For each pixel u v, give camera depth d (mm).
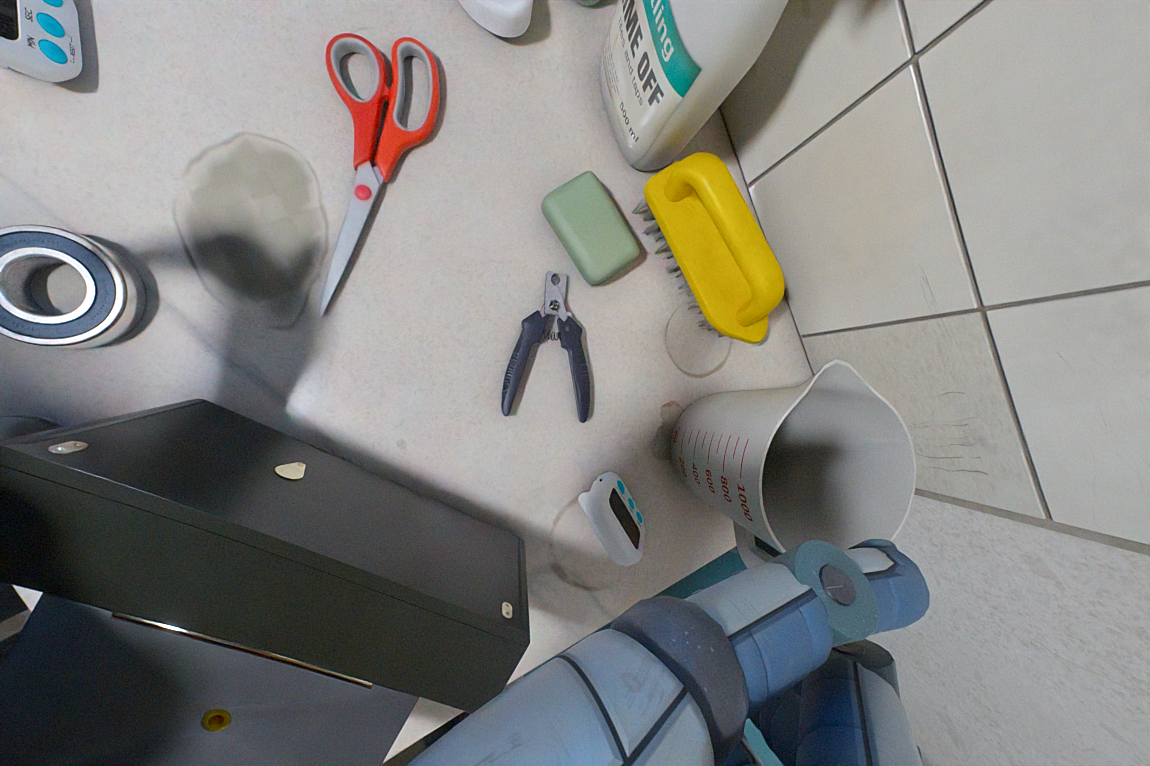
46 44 254
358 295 314
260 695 214
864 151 279
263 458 254
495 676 235
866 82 263
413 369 325
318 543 212
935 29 226
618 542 306
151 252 284
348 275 312
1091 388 231
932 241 266
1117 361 219
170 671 205
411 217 320
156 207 284
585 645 59
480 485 341
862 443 297
